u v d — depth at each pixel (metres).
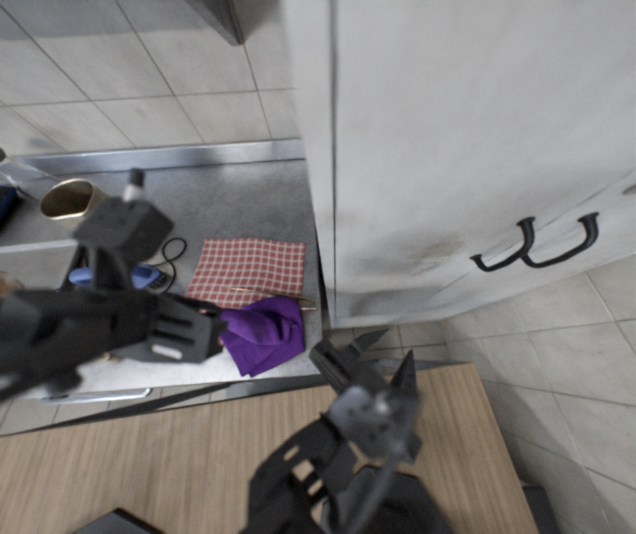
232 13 0.371
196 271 0.488
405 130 0.155
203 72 0.442
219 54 0.418
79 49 0.398
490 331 0.917
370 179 0.196
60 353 0.116
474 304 0.853
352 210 0.237
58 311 0.118
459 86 0.131
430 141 0.165
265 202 0.568
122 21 0.370
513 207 0.254
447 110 0.144
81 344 0.124
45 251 0.515
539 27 0.109
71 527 0.303
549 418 0.687
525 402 0.771
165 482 0.322
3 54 0.396
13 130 0.518
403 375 0.241
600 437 0.555
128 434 0.346
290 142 0.581
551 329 0.661
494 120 0.153
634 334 0.478
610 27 0.111
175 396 0.704
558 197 0.243
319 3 0.096
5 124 0.505
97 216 0.153
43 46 0.390
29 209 0.572
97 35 0.383
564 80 0.133
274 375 0.400
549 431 0.690
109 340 0.147
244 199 0.574
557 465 0.672
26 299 0.115
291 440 0.186
